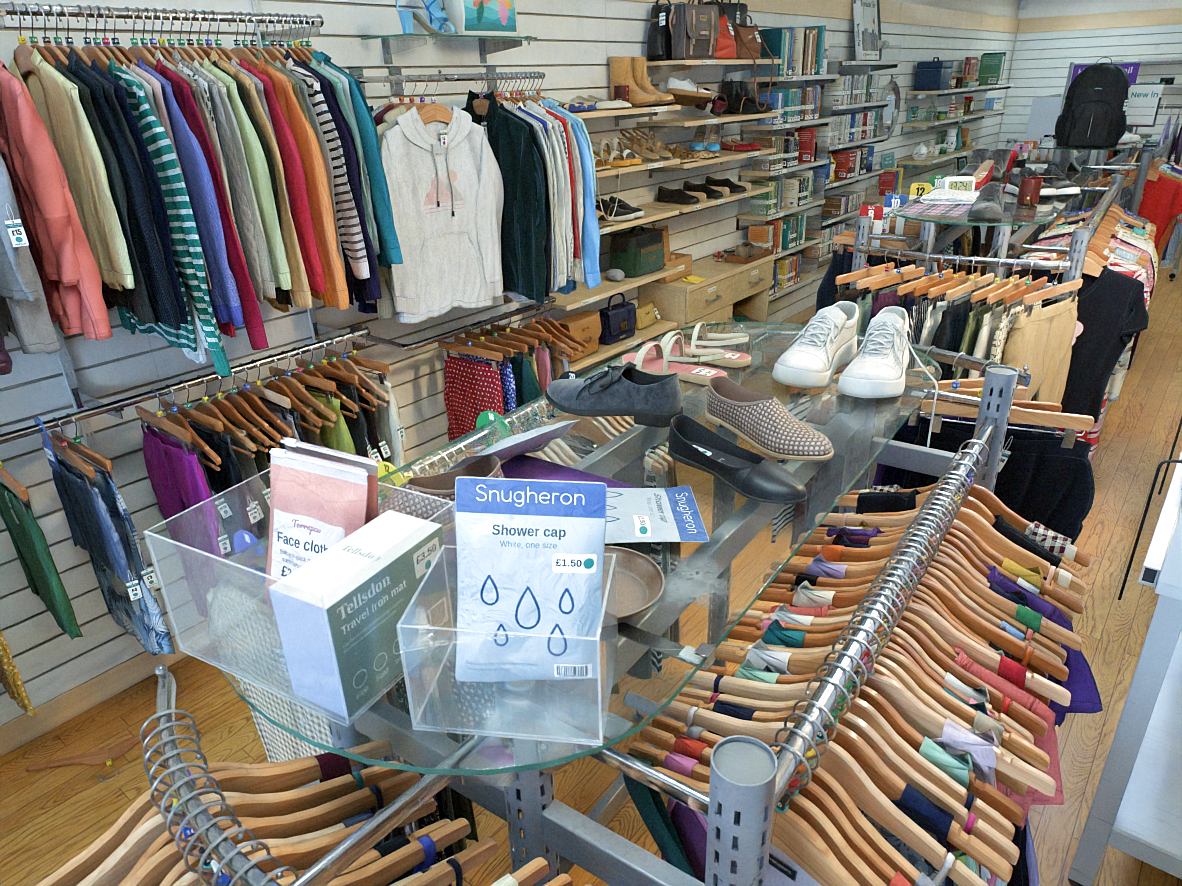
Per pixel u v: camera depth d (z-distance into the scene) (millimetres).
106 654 2628
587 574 772
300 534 890
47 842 2156
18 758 2435
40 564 2053
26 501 1918
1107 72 5079
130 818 828
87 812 2242
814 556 1406
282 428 2391
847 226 6385
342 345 3059
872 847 856
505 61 3355
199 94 1948
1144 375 5102
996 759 956
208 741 2474
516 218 3003
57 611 2092
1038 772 938
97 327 1881
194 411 2323
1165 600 1592
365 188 2358
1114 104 5100
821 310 1614
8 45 2048
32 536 1992
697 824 986
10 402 2242
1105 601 2972
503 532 772
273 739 1464
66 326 1915
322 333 2915
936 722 984
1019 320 2618
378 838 701
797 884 899
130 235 1869
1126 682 2580
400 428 2743
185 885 739
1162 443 4186
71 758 2412
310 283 2291
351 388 2601
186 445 2329
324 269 2315
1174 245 5726
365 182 2352
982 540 1332
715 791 676
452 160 2749
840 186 6418
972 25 7952
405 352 3309
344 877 769
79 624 2537
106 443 2469
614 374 1397
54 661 2504
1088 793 2193
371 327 3145
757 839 680
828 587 1265
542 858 827
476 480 775
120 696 2673
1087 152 6227
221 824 801
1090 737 2375
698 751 969
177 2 2330
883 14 6214
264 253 2155
